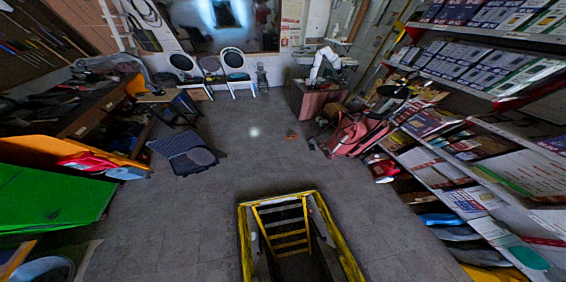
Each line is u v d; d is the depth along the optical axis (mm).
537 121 775
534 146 701
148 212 1323
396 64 1207
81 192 1155
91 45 2045
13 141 928
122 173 1405
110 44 2097
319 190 1479
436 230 1170
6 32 1272
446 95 1127
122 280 998
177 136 1506
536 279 808
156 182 1547
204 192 1464
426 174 1224
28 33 1410
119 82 1652
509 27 683
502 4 685
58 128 1039
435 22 918
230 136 2085
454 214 1112
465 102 1038
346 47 1982
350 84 2103
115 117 1861
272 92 3127
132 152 1549
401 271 1030
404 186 1512
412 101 1172
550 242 845
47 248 1128
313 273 2003
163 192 1464
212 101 2839
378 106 1074
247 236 1241
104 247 1132
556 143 650
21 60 1313
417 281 993
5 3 1263
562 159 644
